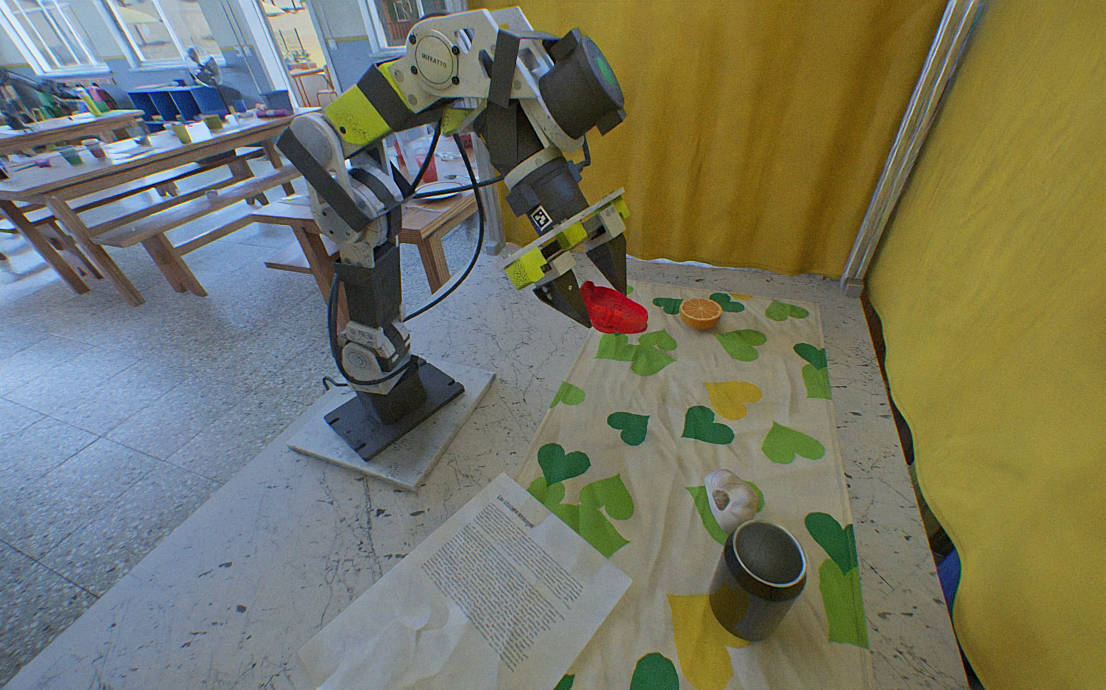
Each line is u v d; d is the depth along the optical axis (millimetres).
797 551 376
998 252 458
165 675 424
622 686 391
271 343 2205
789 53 713
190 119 5453
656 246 1003
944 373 528
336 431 634
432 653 421
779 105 761
